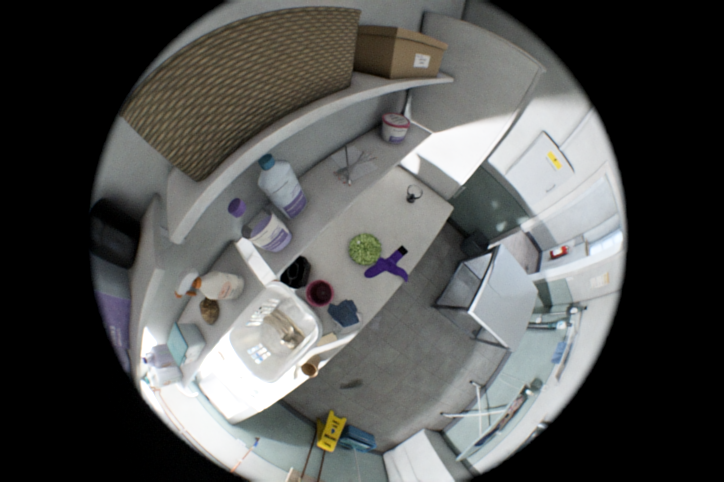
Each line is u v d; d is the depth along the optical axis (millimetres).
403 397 1228
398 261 918
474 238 1781
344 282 872
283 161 351
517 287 954
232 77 76
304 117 187
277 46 77
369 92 229
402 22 199
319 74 157
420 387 1273
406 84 271
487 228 1532
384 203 1050
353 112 528
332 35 99
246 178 392
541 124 387
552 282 920
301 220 517
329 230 977
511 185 963
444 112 595
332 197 549
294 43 86
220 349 655
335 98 204
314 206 536
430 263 1835
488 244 1612
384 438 917
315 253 926
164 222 206
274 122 180
